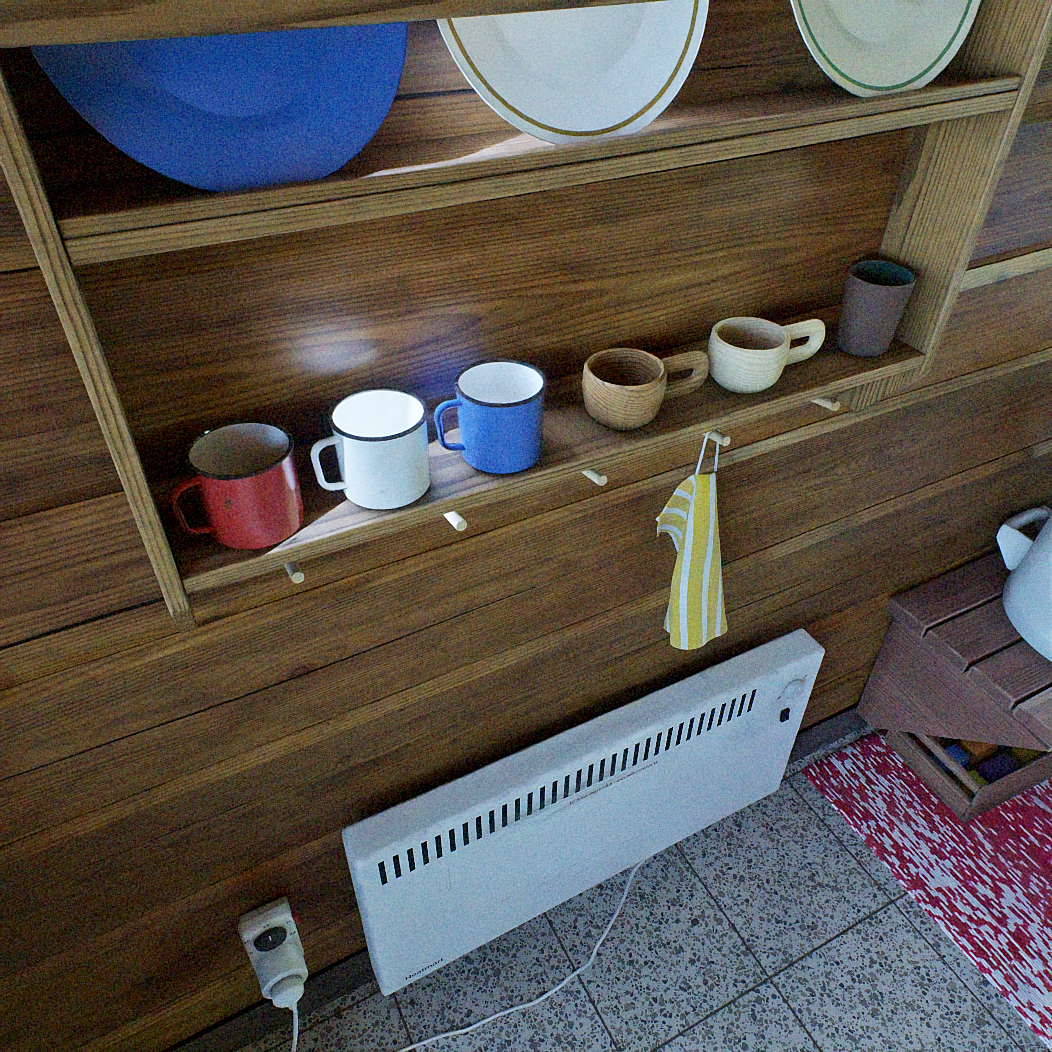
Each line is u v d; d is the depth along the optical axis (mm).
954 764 1751
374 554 948
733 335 979
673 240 896
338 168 606
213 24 504
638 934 1591
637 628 1285
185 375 730
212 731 986
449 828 1174
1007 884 1676
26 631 799
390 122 691
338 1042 1448
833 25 768
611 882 1666
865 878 1683
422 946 1335
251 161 585
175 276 681
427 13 554
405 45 606
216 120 576
